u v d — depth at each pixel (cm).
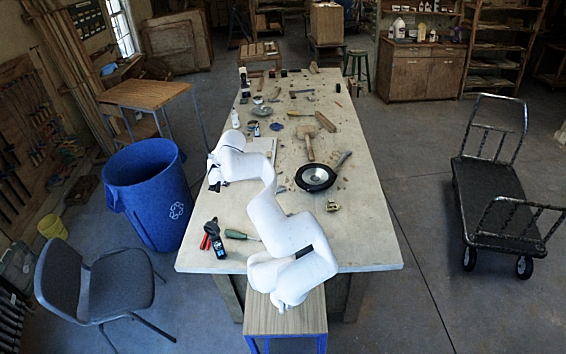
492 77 422.8
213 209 151.2
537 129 345.2
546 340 150.9
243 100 251.6
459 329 167.1
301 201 151.1
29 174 237.0
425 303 185.4
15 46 224.2
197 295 205.3
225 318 190.5
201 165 330.9
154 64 543.6
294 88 264.6
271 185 79.3
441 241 224.2
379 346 167.1
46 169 262.0
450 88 399.6
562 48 396.7
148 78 458.3
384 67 401.4
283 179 165.7
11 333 159.4
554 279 181.5
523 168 284.2
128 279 164.3
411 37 379.6
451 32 394.3
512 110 390.0
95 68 342.2
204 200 157.0
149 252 238.4
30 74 233.2
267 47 406.9
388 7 368.7
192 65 585.3
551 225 220.2
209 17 966.0
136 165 236.3
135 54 414.3
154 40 538.5
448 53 363.2
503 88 455.3
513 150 311.2
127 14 473.8
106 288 158.8
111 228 262.7
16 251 196.4
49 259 138.6
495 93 424.1
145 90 265.9
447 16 378.6
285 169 172.6
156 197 200.8
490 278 191.7
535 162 290.5
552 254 197.9
